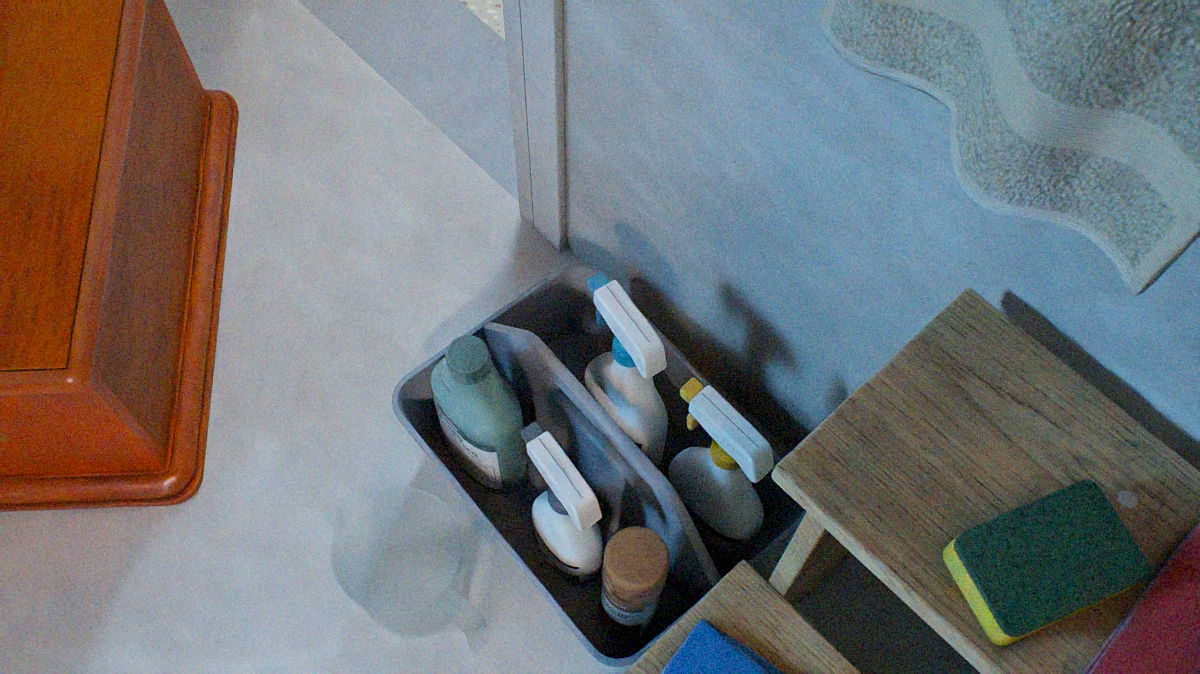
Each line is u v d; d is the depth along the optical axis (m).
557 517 1.100
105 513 1.254
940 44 0.573
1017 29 0.509
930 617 0.707
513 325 1.250
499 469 1.184
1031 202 0.566
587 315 1.310
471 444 1.140
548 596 1.095
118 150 1.130
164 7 1.289
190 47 1.514
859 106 0.805
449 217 1.406
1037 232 0.751
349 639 1.197
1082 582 0.678
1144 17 0.460
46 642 1.197
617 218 1.228
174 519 1.251
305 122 1.464
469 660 1.187
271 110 1.472
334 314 1.352
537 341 1.103
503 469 1.186
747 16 0.834
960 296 0.793
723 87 0.916
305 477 1.270
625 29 0.971
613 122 1.094
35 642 1.197
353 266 1.378
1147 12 0.457
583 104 1.117
